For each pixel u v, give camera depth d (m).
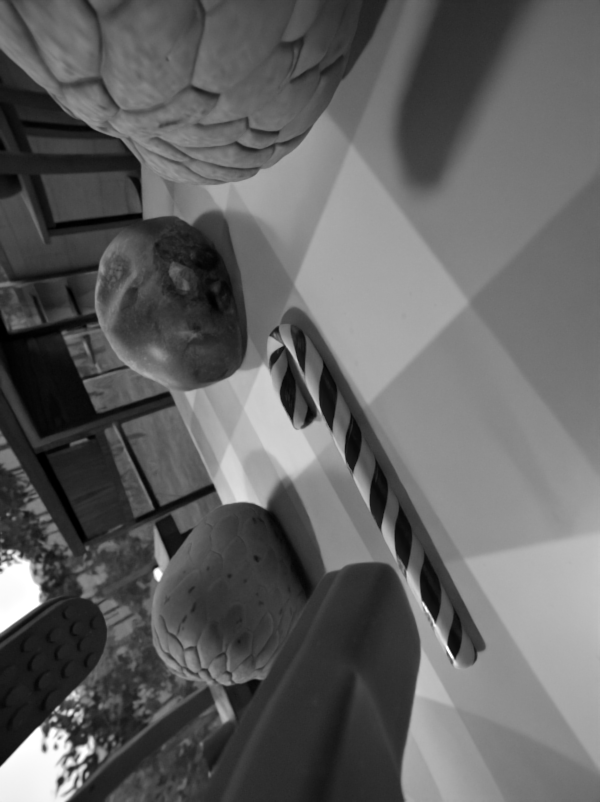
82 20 0.070
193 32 0.071
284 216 0.164
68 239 2.148
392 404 0.147
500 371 0.107
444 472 0.136
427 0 0.094
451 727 0.188
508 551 0.125
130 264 0.217
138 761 1.996
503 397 0.109
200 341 0.217
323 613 0.057
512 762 0.160
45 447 0.978
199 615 0.238
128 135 0.094
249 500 0.339
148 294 0.208
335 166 0.132
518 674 0.140
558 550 0.110
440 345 0.120
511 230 0.093
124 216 1.573
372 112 0.113
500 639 0.141
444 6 0.091
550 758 0.142
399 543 0.155
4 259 2.073
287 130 0.100
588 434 0.094
